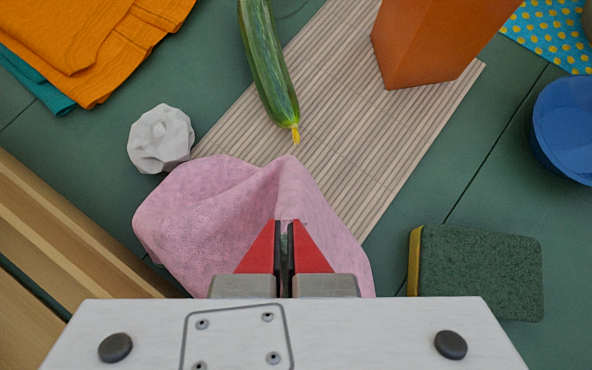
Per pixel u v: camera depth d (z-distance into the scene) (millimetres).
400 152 318
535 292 261
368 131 323
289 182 194
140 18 344
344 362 65
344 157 315
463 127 330
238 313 75
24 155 312
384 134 322
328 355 67
